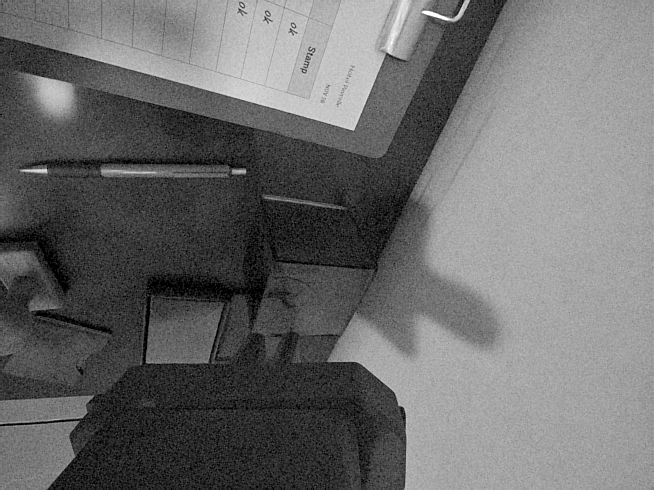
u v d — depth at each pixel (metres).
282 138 0.251
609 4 0.170
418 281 0.306
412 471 0.299
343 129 0.254
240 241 0.303
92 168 0.226
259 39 0.203
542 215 0.201
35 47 0.182
